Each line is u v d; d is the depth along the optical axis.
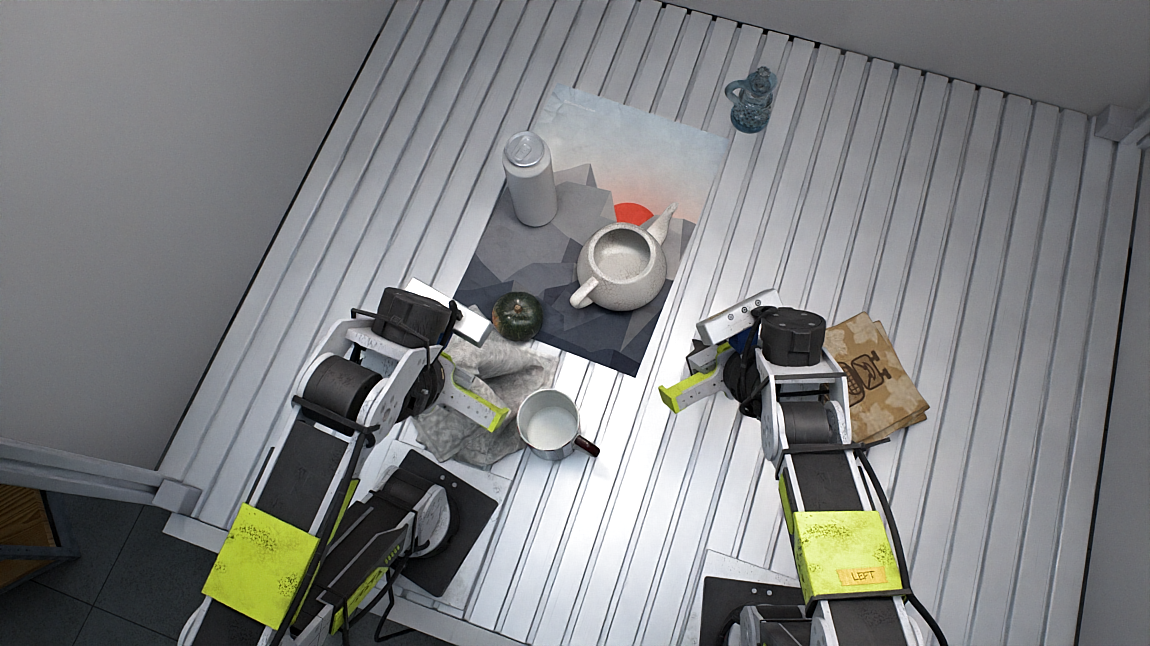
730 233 1.123
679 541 0.976
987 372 1.036
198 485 1.013
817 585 0.548
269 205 1.091
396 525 0.783
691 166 1.145
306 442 0.574
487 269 1.100
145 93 0.804
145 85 0.801
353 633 1.695
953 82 1.182
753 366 0.771
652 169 1.145
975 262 1.087
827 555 0.566
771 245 1.102
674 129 1.166
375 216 1.145
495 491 0.990
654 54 1.210
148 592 1.733
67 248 0.769
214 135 0.931
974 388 1.029
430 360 0.639
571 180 1.142
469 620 0.953
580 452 1.015
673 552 0.972
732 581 0.934
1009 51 1.099
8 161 0.676
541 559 0.974
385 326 0.632
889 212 1.127
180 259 0.941
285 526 0.562
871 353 0.984
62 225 0.754
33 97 0.680
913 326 1.059
